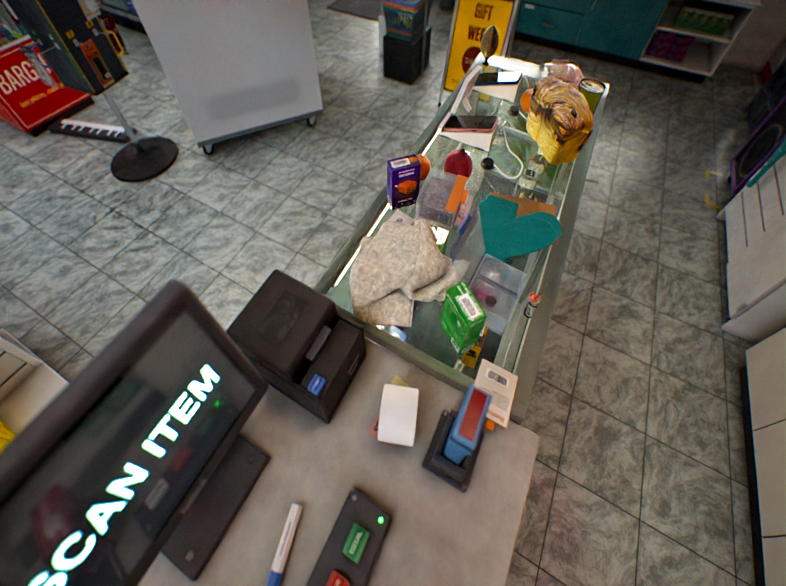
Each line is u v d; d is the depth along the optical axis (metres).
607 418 1.556
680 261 2.032
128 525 0.390
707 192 2.347
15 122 2.562
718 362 1.698
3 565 0.298
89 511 0.349
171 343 0.386
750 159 2.154
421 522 0.552
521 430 0.627
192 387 0.423
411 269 0.703
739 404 1.590
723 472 1.441
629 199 2.311
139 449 0.380
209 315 0.424
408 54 2.901
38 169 2.469
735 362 1.699
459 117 1.052
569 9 3.166
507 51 2.643
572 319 1.826
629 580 1.254
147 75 3.181
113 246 2.091
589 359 1.707
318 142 2.635
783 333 1.455
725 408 1.580
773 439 1.327
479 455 0.605
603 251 2.072
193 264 2.018
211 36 2.044
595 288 1.931
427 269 0.703
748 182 1.923
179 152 2.576
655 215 2.233
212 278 1.965
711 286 1.938
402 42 2.860
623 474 1.436
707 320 1.823
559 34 3.321
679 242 2.111
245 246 2.090
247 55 2.186
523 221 0.848
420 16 2.826
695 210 2.256
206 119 2.339
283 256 2.049
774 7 2.920
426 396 0.660
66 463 0.322
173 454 0.420
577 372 1.671
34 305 1.869
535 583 1.248
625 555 1.292
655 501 1.385
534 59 3.349
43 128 2.693
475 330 0.617
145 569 0.424
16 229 2.163
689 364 1.693
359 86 3.071
